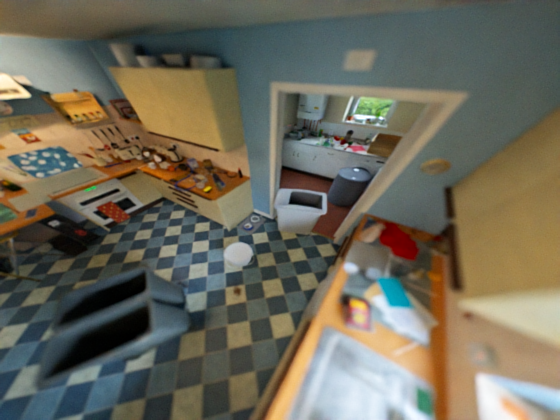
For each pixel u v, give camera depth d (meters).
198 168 2.335
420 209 1.350
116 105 2.153
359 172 2.581
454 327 0.900
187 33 1.239
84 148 2.257
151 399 1.257
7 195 1.858
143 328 1.498
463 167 1.017
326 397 0.749
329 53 0.938
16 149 1.840
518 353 0.630
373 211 1.598
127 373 1.361
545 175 0.588
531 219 0.545
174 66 1.232
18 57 1.594
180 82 1.241
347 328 0.939
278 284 1.908
